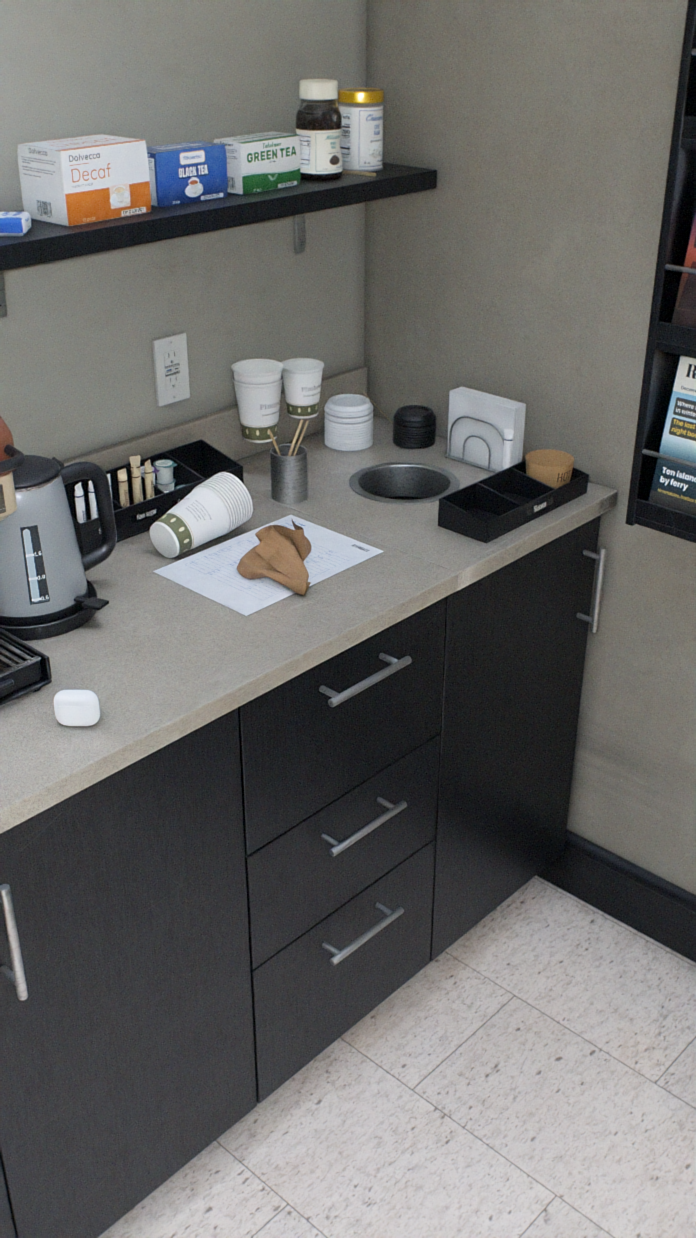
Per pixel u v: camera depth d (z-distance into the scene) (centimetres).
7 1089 154.2
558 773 241.9
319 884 191.5
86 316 196.5
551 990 236.2
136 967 165.1
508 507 204.1
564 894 260.5
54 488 165.2
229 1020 185.5
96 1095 167.7
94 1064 165.2
